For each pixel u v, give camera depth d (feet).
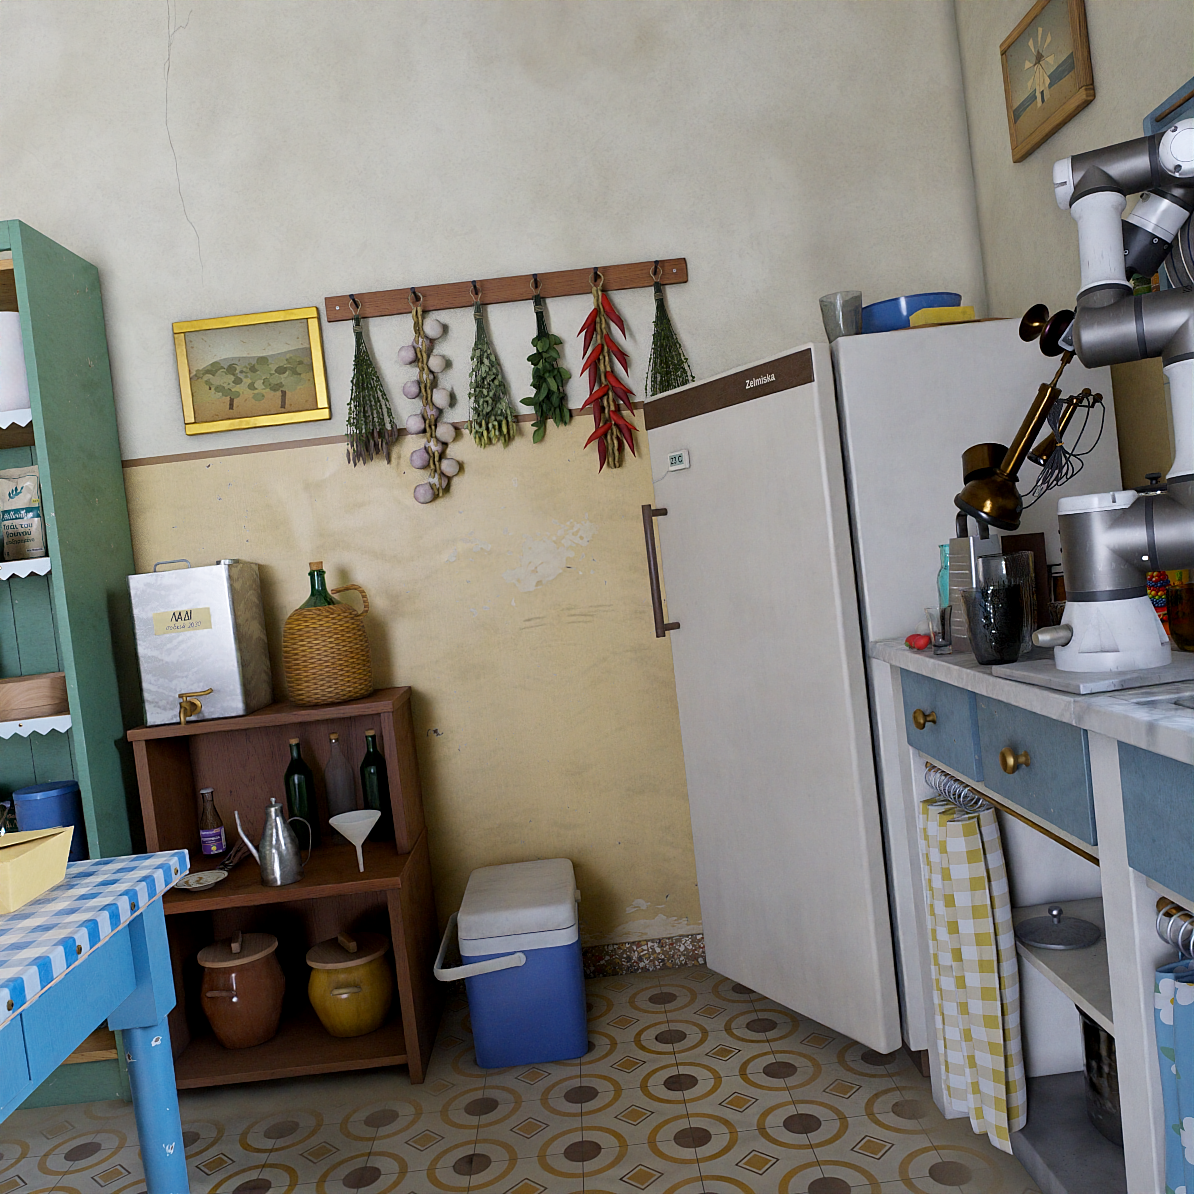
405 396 8.368
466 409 8.582
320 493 8.579
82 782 7.339
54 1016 3.467
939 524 6.350
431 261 8.537
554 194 8.540
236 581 7.831
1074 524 4.035
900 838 6.408
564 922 7.309
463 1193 5.902
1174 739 3.073
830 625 6.394
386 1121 6.785
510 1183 5.949
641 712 8.692
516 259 8.551
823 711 6.541
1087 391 4.836
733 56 8.534
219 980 7.540
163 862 4.186
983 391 6.330
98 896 3.791
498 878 8.094
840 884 6.587
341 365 8.549
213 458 8.551
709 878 7.879
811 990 6.963
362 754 8.550
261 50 8.453
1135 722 3.285
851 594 6.364
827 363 6.319
